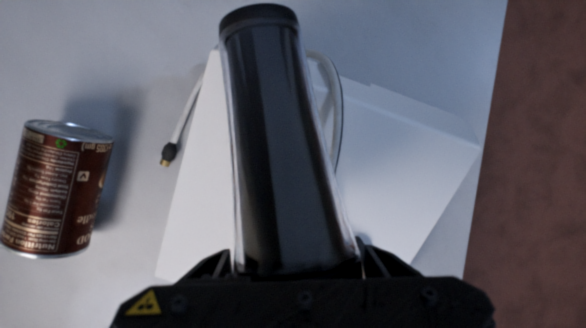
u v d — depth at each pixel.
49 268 0.412
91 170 0.347
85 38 0.384
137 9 0.384
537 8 1.294
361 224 0.299
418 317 0.109
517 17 1.294
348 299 0.115
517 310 1.435
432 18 0.403
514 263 1.410
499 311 1.431
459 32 0.406
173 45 0.390
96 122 0.396
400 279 0.121
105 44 0.386
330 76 0.259
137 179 0.406
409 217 0.294
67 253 0.351
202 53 0.393
